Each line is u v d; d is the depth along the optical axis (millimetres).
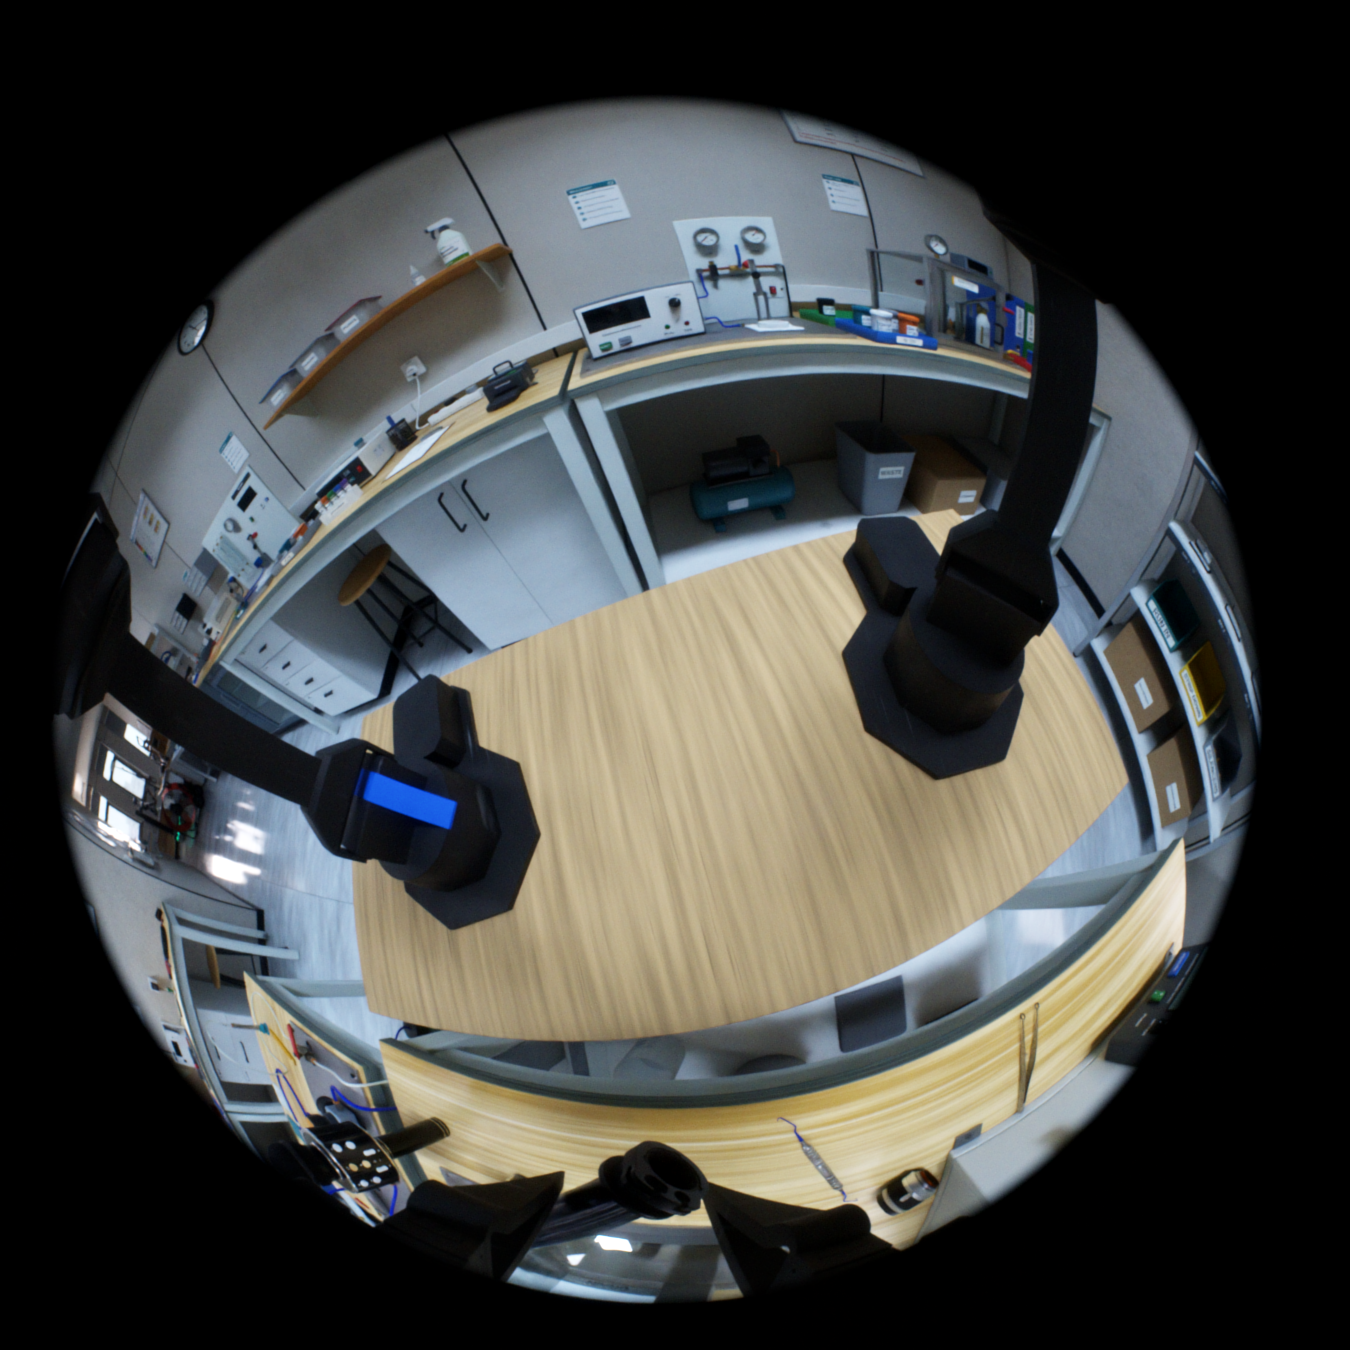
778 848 291
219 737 126
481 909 315
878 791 288
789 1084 196
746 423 1290
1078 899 260
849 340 517
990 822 240
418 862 274
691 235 449
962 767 264
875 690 320
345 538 766
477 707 443
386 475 755
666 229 520
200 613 1229
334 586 1332
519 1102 193
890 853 262
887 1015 511
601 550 1123
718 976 253
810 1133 137
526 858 331
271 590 782
